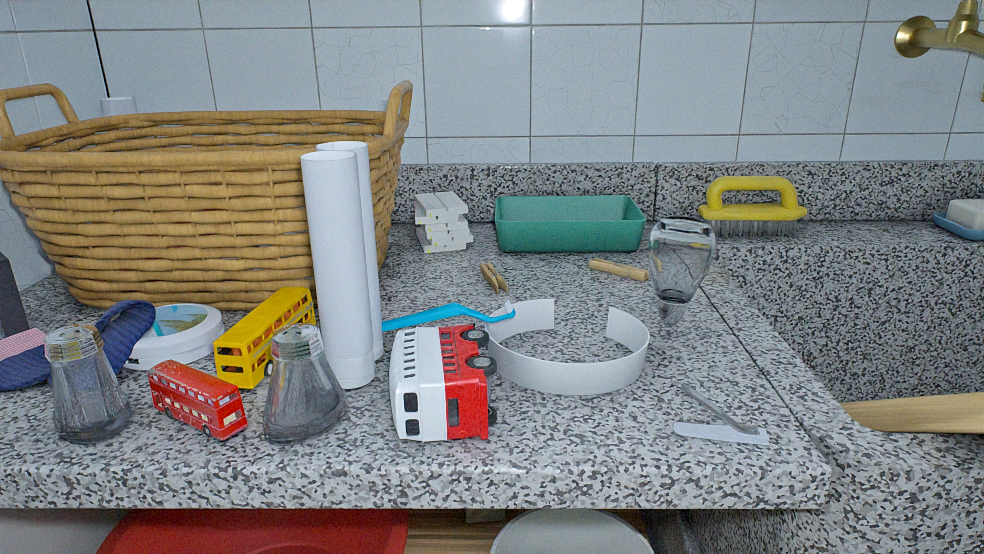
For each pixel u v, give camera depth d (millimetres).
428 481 432
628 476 428
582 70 898
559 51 890
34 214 622
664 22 874
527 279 740
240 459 440
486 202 936
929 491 430
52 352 445
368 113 828
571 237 809
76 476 434
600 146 936
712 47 885
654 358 565
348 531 897
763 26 875
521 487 432
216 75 907
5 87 730
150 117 832
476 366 456
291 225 619
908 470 426
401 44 889
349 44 890
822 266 849
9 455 446
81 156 573
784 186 855
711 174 917
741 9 867
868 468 436
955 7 863
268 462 436
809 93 906
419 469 430
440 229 821
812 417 479
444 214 819
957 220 881
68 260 643
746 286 860
